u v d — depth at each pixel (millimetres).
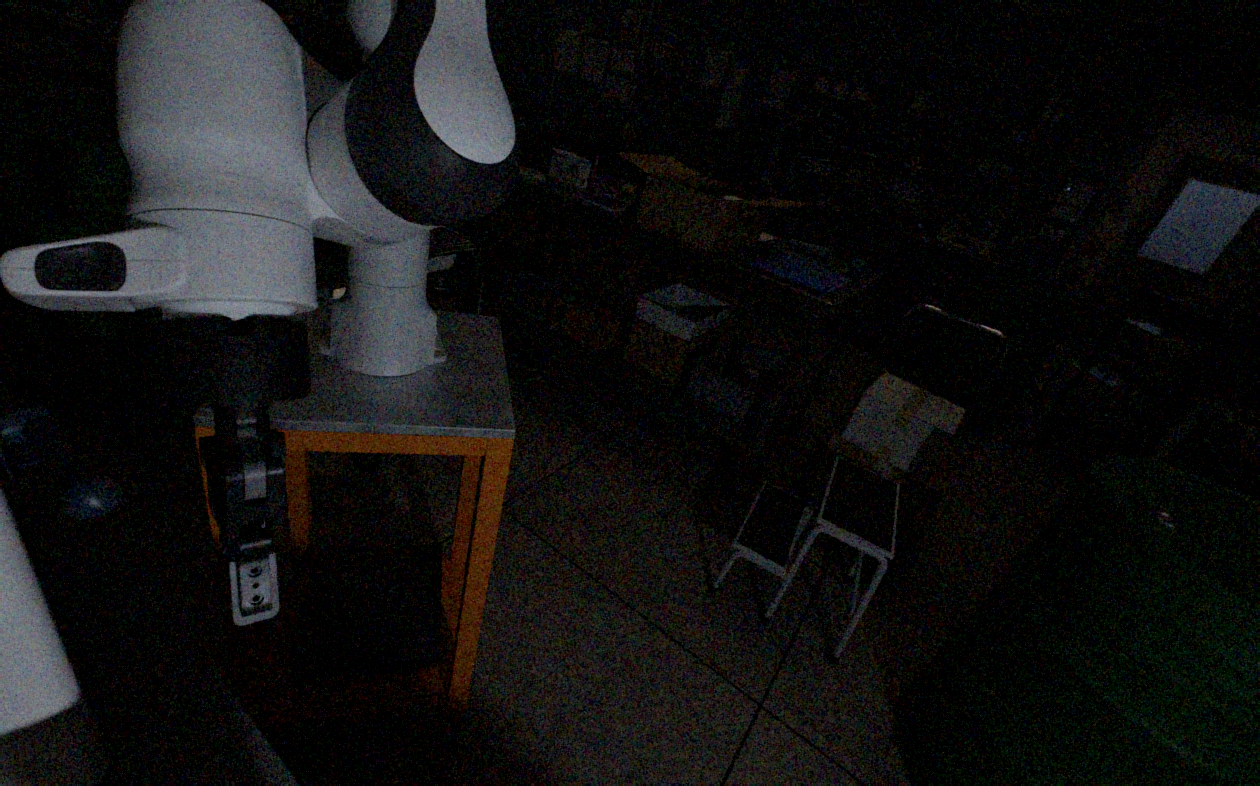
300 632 1037
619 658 1497
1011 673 1182
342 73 5902
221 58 285
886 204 4424
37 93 5040
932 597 2001
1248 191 5291
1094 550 1067
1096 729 1036
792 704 1499
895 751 1451
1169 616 941
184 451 1768
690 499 2162
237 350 291
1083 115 3666
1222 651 890
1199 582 908
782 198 4207
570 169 2471
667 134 5333
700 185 2415
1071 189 3765
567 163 2475
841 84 4192
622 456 2304
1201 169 5428
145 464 1687
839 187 4582
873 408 1900
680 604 1704
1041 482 3005
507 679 1375
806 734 1434
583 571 1728
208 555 1475
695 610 1698
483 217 2587
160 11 277
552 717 1320
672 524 2012
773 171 3901
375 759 1161
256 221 293
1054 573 1142
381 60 280
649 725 1358
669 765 1289
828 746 1420
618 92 5496
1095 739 1039
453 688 1072
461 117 291
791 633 1708
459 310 3158
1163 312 2989
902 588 2005
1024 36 3718
